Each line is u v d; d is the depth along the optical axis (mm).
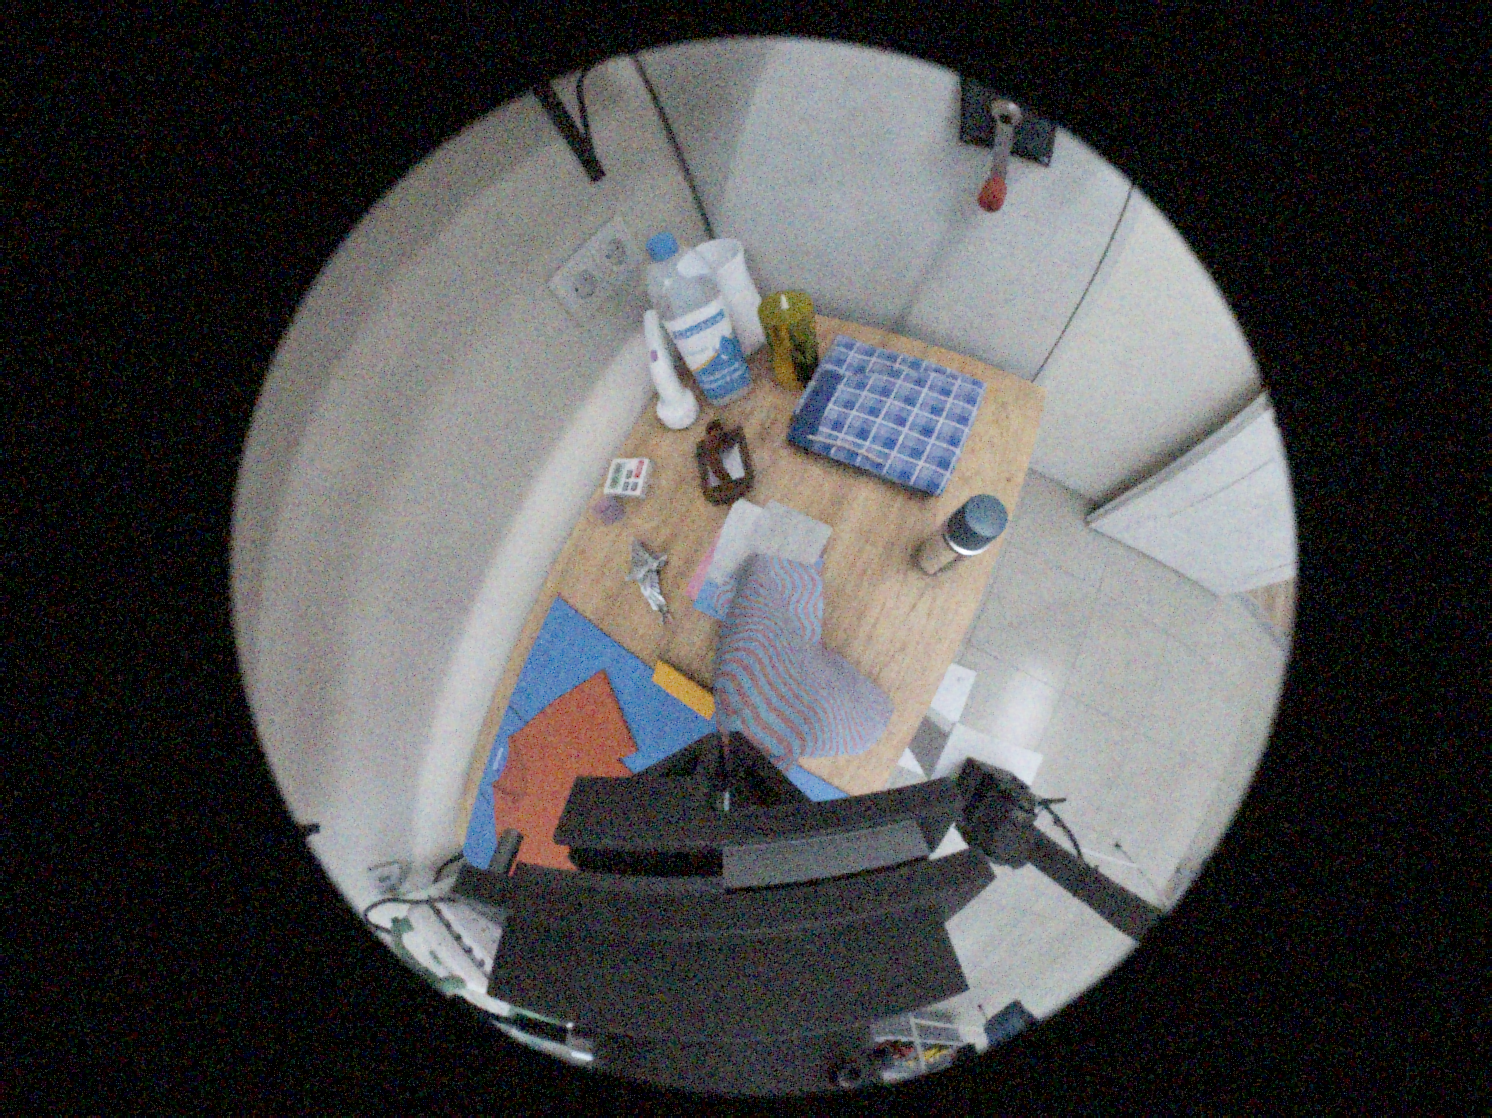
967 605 371
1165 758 804
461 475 339
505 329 300
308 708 202
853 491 432
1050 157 129
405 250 151
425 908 316
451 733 447
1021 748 442
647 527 492
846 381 422
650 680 436
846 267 421
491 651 484
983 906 882
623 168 273
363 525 247
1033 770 429
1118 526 977
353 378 177
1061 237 211
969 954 822
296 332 94
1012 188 194
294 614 182
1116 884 162
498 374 322
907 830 55
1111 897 151
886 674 376
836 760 368
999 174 163
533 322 324
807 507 442
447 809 464
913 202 276
